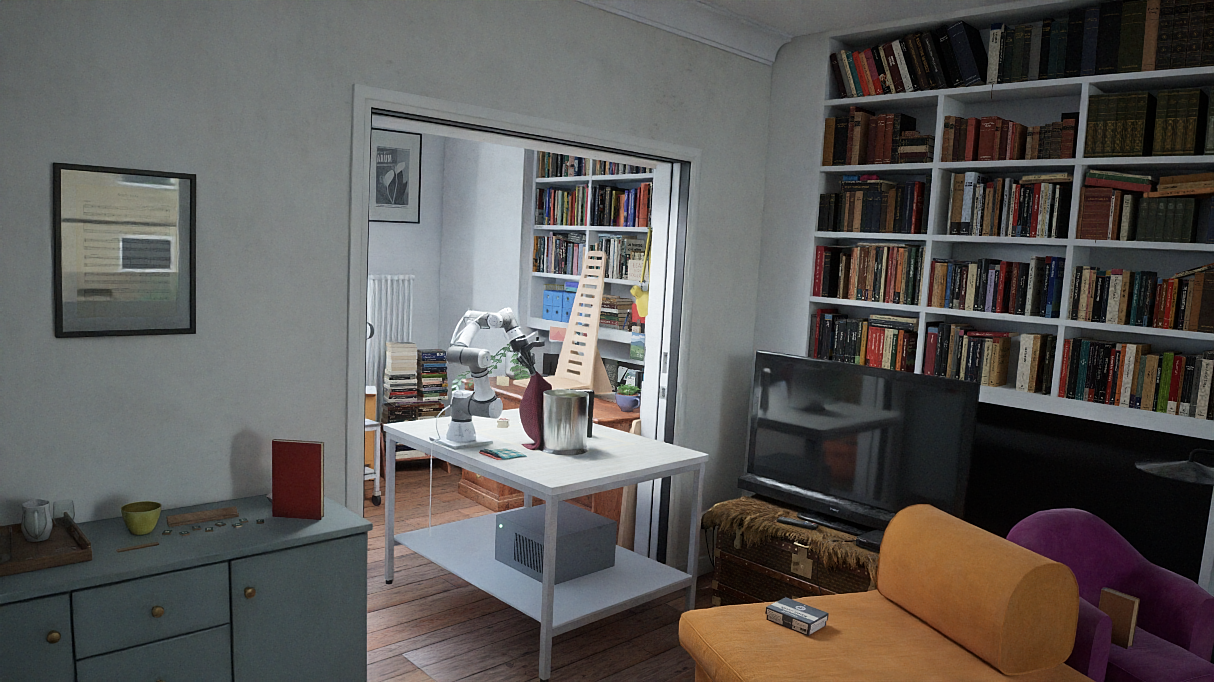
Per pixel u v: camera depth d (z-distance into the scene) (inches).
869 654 97.09
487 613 142.07
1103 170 126.47
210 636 82.00
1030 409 129.05
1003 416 140.80
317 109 100.10
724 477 167.01
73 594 72.69
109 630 75.17
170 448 92.89
